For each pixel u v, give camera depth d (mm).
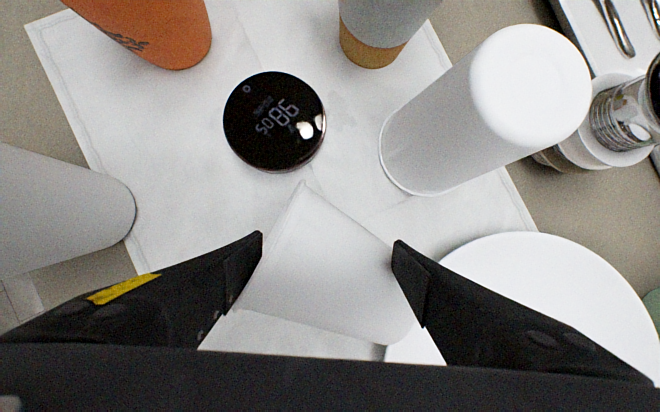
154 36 131
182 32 139
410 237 175
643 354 166
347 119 178
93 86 166
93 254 159
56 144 162
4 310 948
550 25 198
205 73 173
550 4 193
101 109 165
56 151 162
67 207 111
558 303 171
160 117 168
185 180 166
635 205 192
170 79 170
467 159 113
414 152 138
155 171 165
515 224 182
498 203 182
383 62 174
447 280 71
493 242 162
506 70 91
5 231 88
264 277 94
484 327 51
